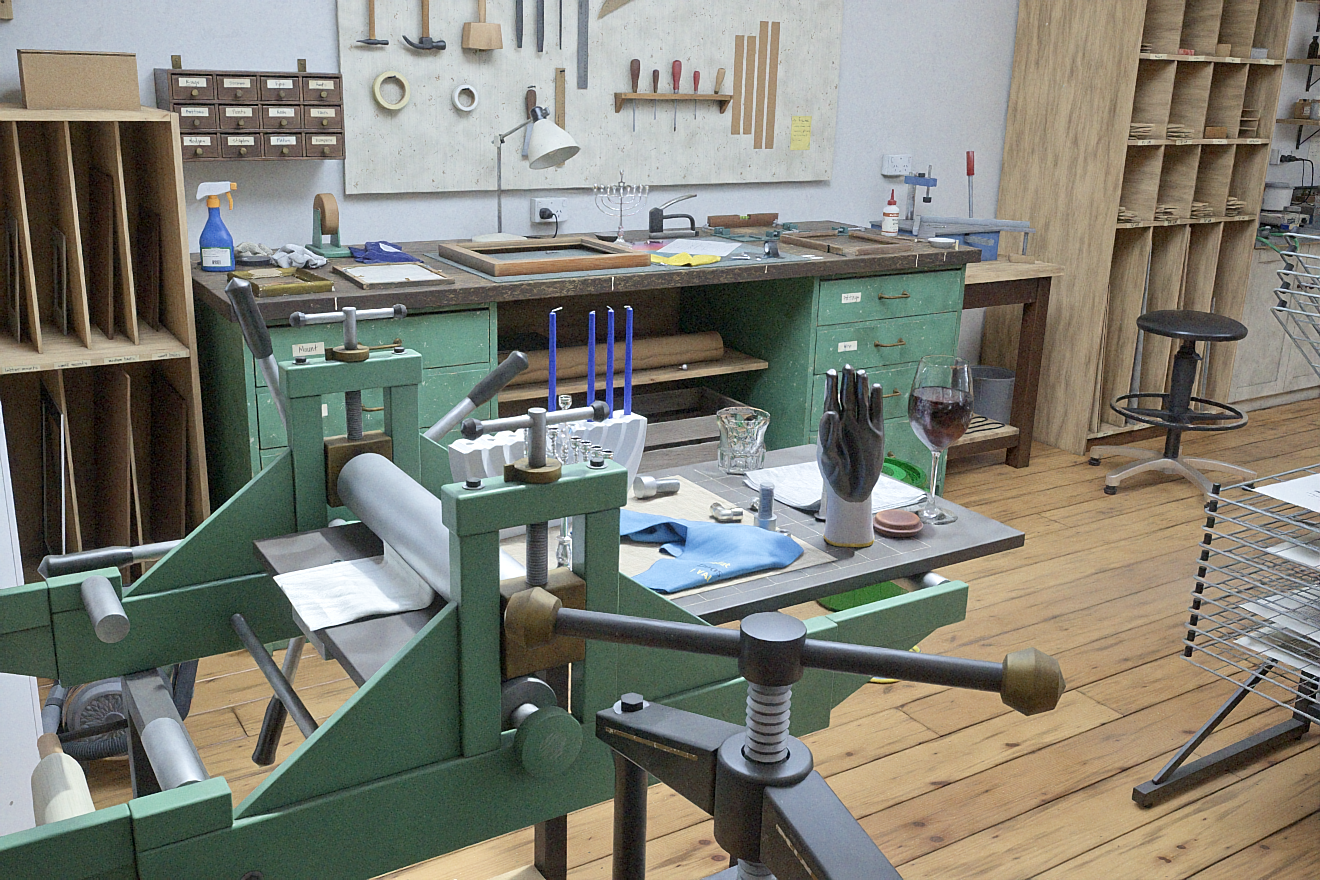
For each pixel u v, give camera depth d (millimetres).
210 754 2626
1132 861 2367
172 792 1052
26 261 2877
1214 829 2477
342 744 1113
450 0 3608
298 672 2982
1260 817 2523
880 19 4525
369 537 1554
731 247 3796
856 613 1441
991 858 2362
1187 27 4749
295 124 3330
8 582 1774
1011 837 2430
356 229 3672
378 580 1417
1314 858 2395
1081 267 4758
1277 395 5719
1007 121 4972
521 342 3860
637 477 1715
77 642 1476
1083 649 3237
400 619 1331
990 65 4880
